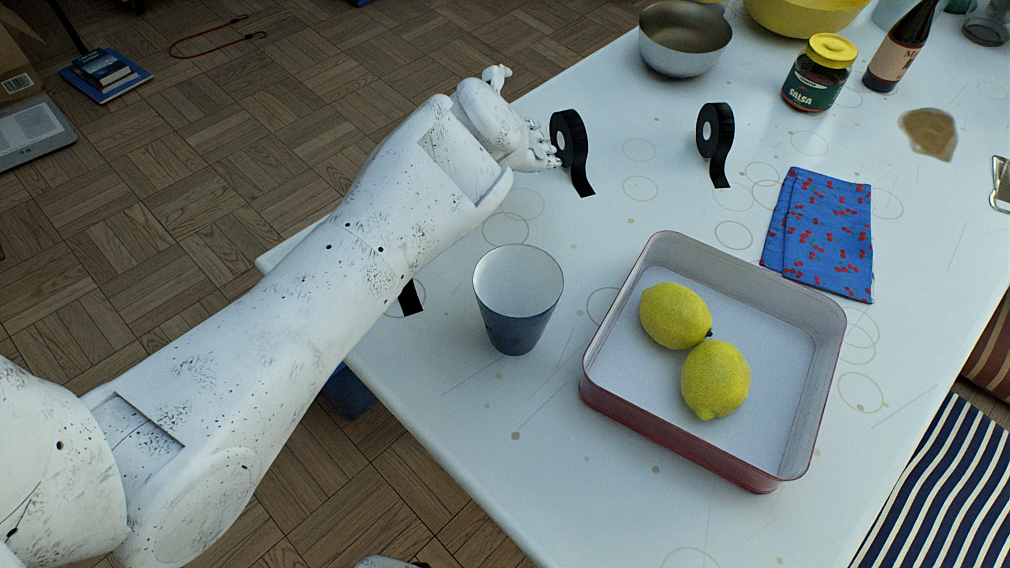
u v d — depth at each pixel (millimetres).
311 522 1279
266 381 355
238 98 2078
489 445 642
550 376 694
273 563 1228
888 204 890
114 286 1601
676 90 1026
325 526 1276
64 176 1823
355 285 401
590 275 784
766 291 737
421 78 2197
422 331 721
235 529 1262
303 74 2175
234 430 338
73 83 2038
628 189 880
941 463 1424
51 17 2303
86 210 1749
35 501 235
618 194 873
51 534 249
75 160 1865
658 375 701
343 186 1859
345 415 1376
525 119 734
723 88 1037
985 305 789
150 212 1757
